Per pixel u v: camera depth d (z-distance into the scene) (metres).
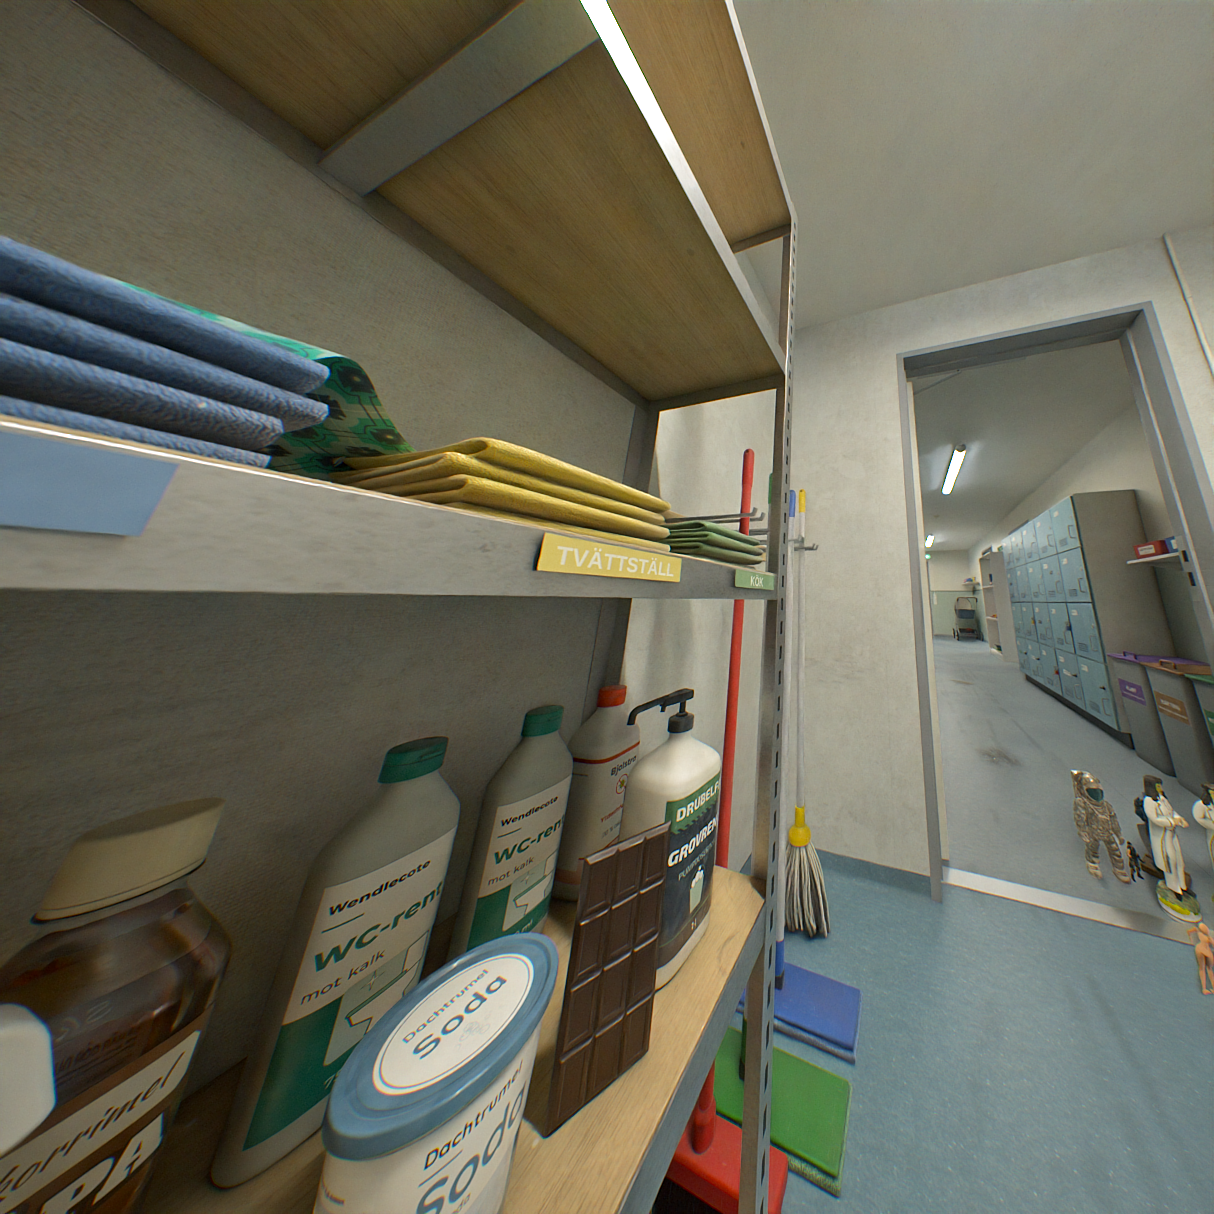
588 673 0.587
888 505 1.345
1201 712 1.521
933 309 1.510
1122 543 2.322
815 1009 0.712
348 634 0.339
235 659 0.282
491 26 0.252
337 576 0.119
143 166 0.258
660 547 0.315
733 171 0.677
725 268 0.454
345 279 0.351
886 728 1.148
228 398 0.122
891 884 1.034
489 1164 0.187
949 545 8.312
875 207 1.193
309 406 0.137
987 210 1.198
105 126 0.247
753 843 0.698
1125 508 2.368
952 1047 0.668
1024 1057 0.655
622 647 0.621
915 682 1.156
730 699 0.635
